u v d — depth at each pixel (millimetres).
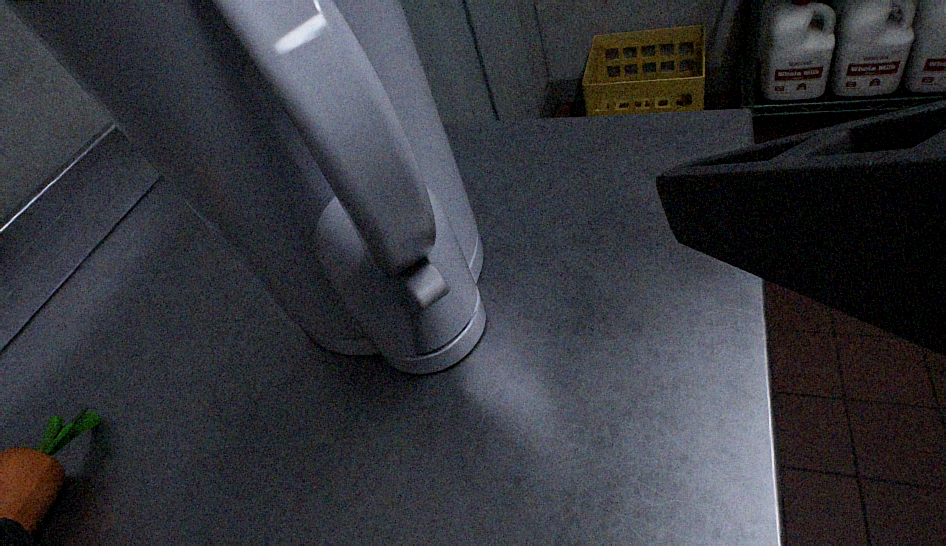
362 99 155
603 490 242
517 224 364
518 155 413
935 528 924
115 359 365
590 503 239
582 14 1744
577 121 424
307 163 221
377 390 303
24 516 275
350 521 258
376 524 254
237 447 299
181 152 212
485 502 250
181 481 293
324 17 148
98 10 169
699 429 250
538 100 1828
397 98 237
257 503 274
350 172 162
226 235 254
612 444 254
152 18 172
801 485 1011
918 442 1014
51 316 411
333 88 150
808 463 1032
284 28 145
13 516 271
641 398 266
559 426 266
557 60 1884
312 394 311
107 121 488
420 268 232
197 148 209
